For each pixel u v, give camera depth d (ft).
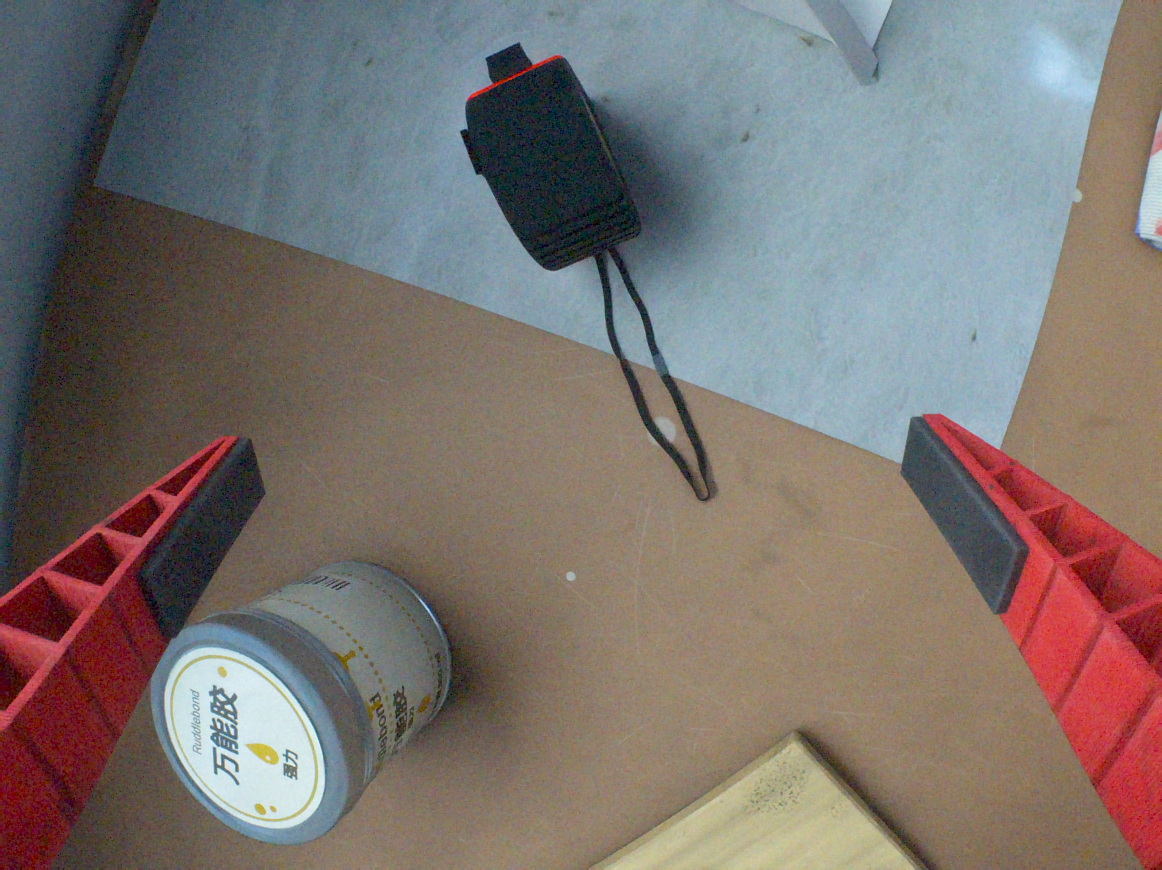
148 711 1.174
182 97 1.046
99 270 1.113
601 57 0.901
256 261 1.037
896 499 0.876
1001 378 0.831
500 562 0.993
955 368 0.843
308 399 1.035
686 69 0.880
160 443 1.106
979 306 0.829
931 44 0.806
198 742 0.751
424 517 1.011
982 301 0.828
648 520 0.946
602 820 0.997
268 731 0.724
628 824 0.989
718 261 0.895
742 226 0.885
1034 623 0.217
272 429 1.053
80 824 1.274
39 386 1.170
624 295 0.924
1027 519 0.231
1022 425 0.832
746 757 0.944
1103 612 0.181
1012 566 0.226
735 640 0.934
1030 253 0.807
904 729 0.894
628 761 0.980
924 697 0.886
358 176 0.987
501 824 1.032
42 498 1.192
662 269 0.911
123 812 1.231
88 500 1.159
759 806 0.904
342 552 1.044
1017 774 0.861
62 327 1.145
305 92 0.995
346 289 1.008
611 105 0.905
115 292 1.107
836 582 0.901
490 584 0.999
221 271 1.053
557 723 0.997
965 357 0.839
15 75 0.950
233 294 1.051
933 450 0.290
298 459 1.047
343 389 1.022
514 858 1.034
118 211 1.095
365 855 1.095
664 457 0.934
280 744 0.722
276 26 0.999
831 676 0.911
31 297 1.167
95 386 1.133
